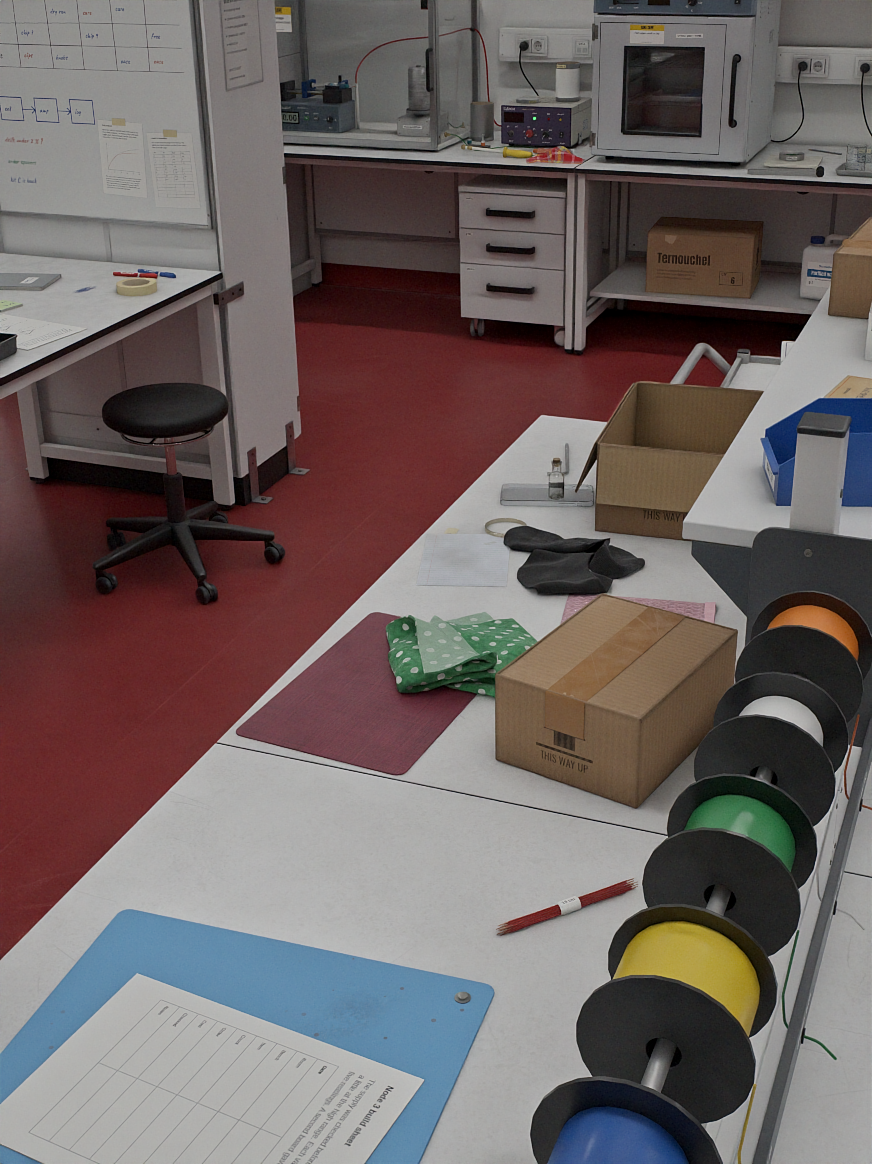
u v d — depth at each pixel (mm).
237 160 4342
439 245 6880
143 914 1440
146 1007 1320
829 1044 1271
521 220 5973
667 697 1586
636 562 2120
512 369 5921
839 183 5397
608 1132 751
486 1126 1195
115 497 4784
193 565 4085
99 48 4214
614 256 6509
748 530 1399
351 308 6777
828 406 1506
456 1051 1267
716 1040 831
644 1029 846
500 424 5344
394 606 2035
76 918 1441
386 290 7053
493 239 6049
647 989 834
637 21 5541
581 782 1619
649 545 2202
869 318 1837
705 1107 854
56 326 3852
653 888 990
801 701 1137
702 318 6532
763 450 1584
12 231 4597
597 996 849
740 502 1458
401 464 5004
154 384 4226
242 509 4677
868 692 1369
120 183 4367
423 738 1723
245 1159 1163
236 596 4119
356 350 6189
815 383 1783
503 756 1671
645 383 2440
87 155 4370
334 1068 1249
